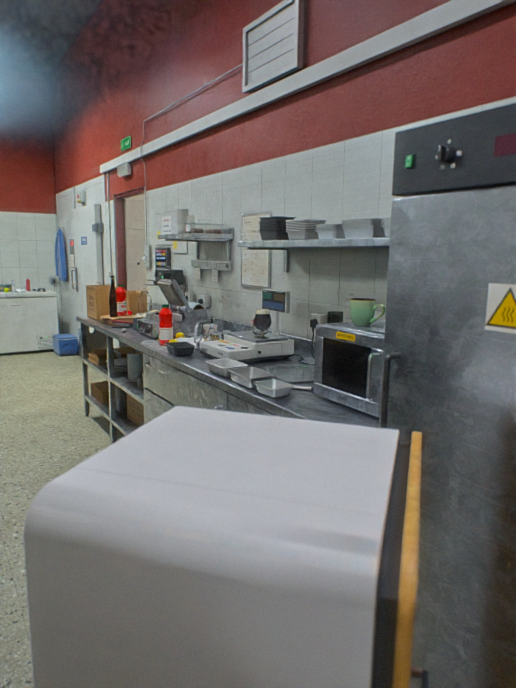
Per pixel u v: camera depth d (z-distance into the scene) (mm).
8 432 4223
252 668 674
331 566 633
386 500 758
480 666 1219
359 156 2456
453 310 1200
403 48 2196
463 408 1199
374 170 2383
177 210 3743
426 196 1237
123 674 741
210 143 3692
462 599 1246
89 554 724
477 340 1153
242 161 3351
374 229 2134
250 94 3208
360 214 2482
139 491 775
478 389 1162
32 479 3364
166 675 718
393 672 622
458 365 1201
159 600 701
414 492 784
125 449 939
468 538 1217
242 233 3388
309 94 2736
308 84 2668
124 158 5090
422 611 1357
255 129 3193
